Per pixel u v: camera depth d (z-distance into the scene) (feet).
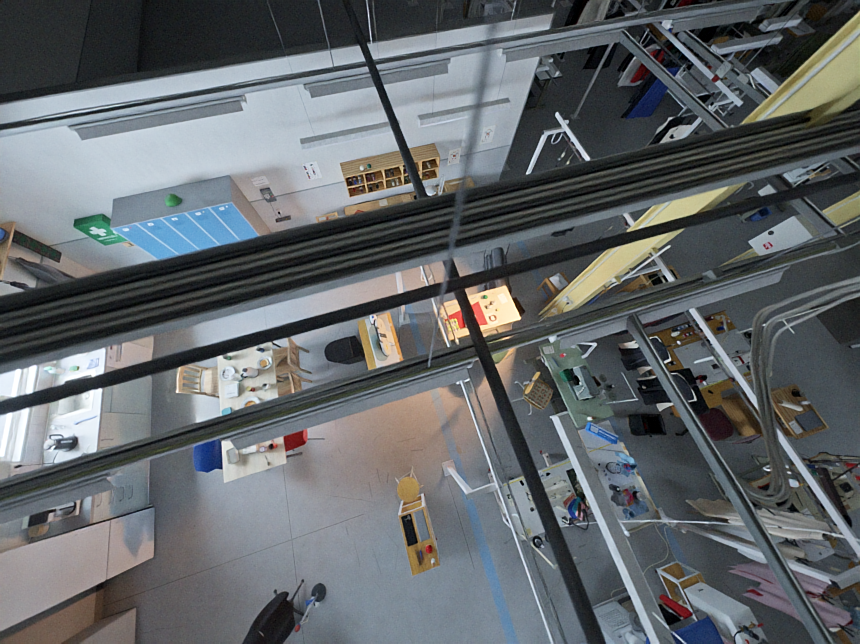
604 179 4.973
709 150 5.298
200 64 9.891
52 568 9.494
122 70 23.018
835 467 12.167
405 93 12.429
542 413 15.279
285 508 13.637
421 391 6.274
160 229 12.970
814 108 5.535
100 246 14.761
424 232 4.561
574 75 25.620
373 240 4.580
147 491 13.785
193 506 13.634
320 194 15.861
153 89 9.906
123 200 12.761
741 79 10.608
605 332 6.776
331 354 14.845
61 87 9.396
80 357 13.151
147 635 11.977
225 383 13.332
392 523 13.458
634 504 11.382
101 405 12.462
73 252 14.617
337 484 14.012
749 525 5.357
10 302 4.067
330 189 15.758
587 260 18.714
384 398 6.129
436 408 15.324
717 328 14.263
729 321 14.110
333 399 5.764
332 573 12.769
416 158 14.625
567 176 5.002
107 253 15.258
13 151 10.302
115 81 9.528
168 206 12.663
